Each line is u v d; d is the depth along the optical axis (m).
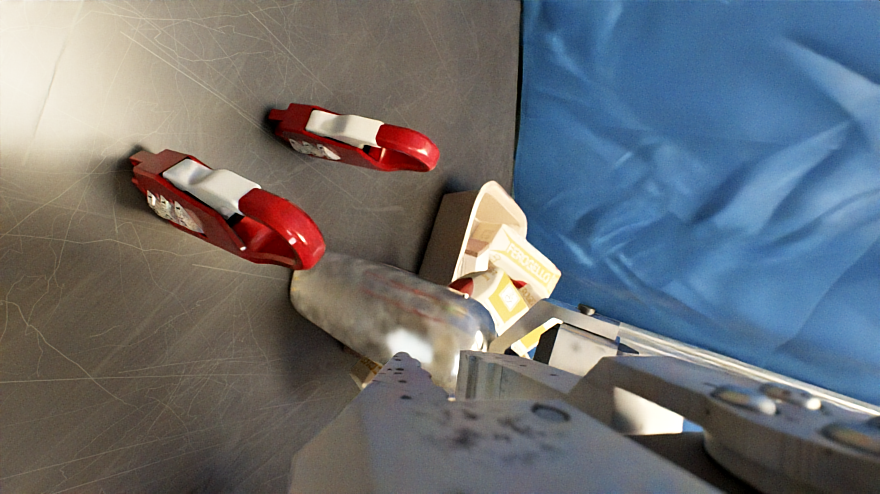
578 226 0.466
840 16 0.255
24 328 0.110
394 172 0.247
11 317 0.107
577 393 0.065
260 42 0.147
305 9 0.160
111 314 0.128
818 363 0.412
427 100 0.257
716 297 0.418
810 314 0.378
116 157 0.118
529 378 0.080
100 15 0.106
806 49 0.275
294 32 0.159
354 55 0.190
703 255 0.404
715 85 0.318
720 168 0.350
